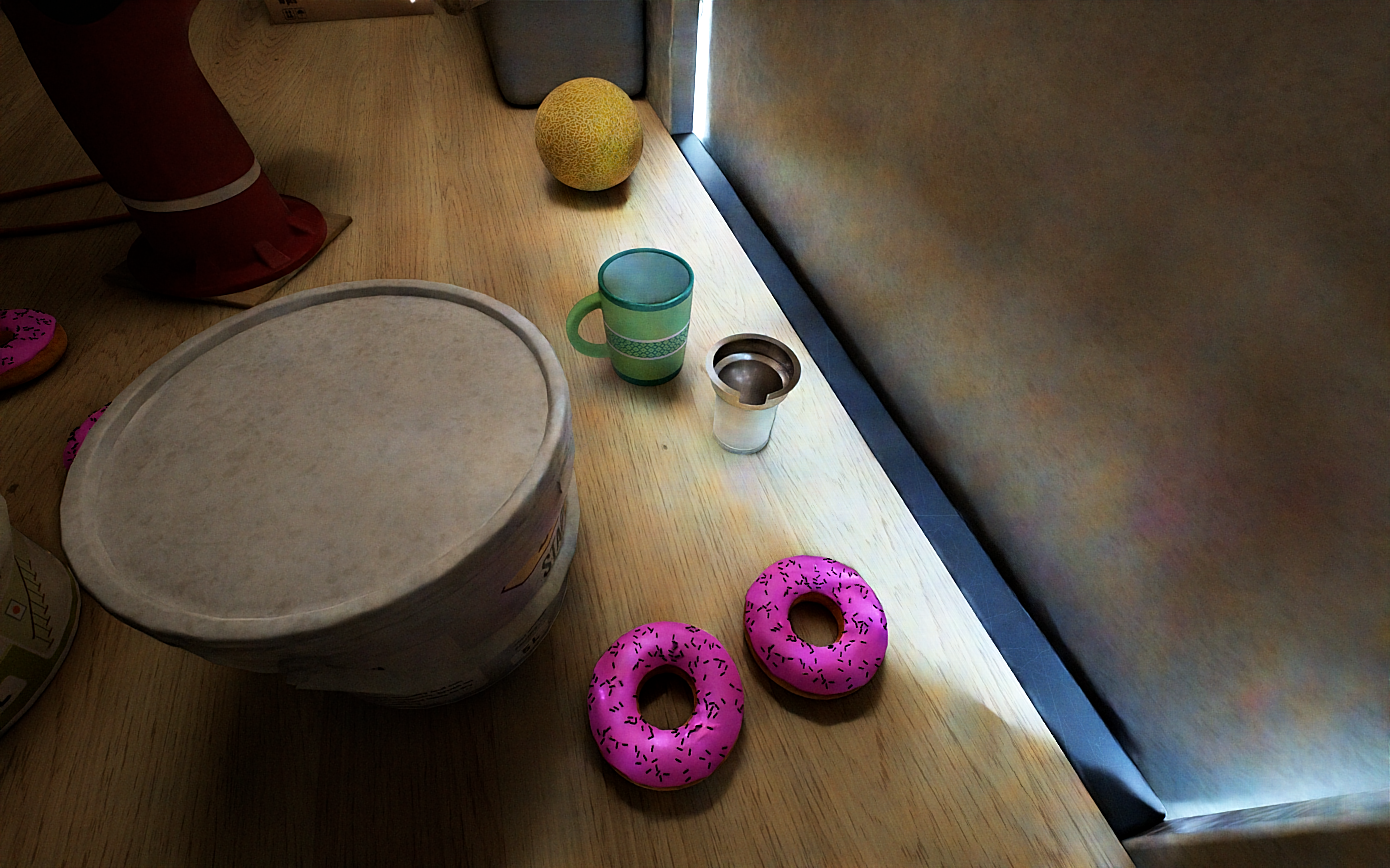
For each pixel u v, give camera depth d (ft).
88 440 0.917
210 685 1.306
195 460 0.909
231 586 0.789
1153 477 1.143
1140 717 1.286
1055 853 1.175
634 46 3.152
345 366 1.050
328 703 1.293
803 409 1.910
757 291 2.297
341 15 3.994
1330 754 0.955
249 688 1.305
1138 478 1.173
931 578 1.547
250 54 3.574
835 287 2.148
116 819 1.145
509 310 1.157
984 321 1.481
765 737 1.287
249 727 1.256
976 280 1.477
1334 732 0.943
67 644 1.327
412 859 1.125
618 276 1.845
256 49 3.627
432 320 1.138
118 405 0.963
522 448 0.959
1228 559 1.042
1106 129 1.088
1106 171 1.105
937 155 1.516
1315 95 0.807
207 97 1.864
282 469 0.906
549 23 2.952
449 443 0.951
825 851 1.161
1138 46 1.007
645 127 3.170
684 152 3.009
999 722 1.327
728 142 2.824
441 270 2.296
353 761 1.225
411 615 0.821
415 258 2.338
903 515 1.668
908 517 1.664
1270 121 0.859
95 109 1.669
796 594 1.400
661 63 3.015
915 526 1.646
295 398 0.998
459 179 2.740
